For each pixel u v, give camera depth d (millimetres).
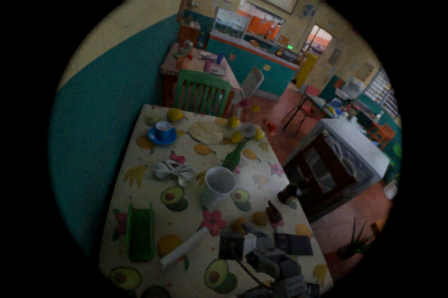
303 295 201
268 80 3342
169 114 707
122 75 427
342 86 4158
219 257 248
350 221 1709
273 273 219
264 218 492
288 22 3685
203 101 1262
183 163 592
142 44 565
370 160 980
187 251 390
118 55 363
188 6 3171
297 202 645
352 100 3853
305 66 5632
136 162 525
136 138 598
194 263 374
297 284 206
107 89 344
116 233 358
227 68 1724
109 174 441
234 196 564
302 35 3960
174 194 493
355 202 2013
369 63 3352
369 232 1671
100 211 384
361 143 1165
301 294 196
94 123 307
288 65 3133
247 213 532
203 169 603
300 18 3581
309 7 3223
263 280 392
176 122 750
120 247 340
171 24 1359
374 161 1002
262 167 729
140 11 424
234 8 3337
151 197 460
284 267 224
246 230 349
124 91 475
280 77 3323
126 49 409
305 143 1318
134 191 453
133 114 647
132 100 593
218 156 682
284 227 538
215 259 397
